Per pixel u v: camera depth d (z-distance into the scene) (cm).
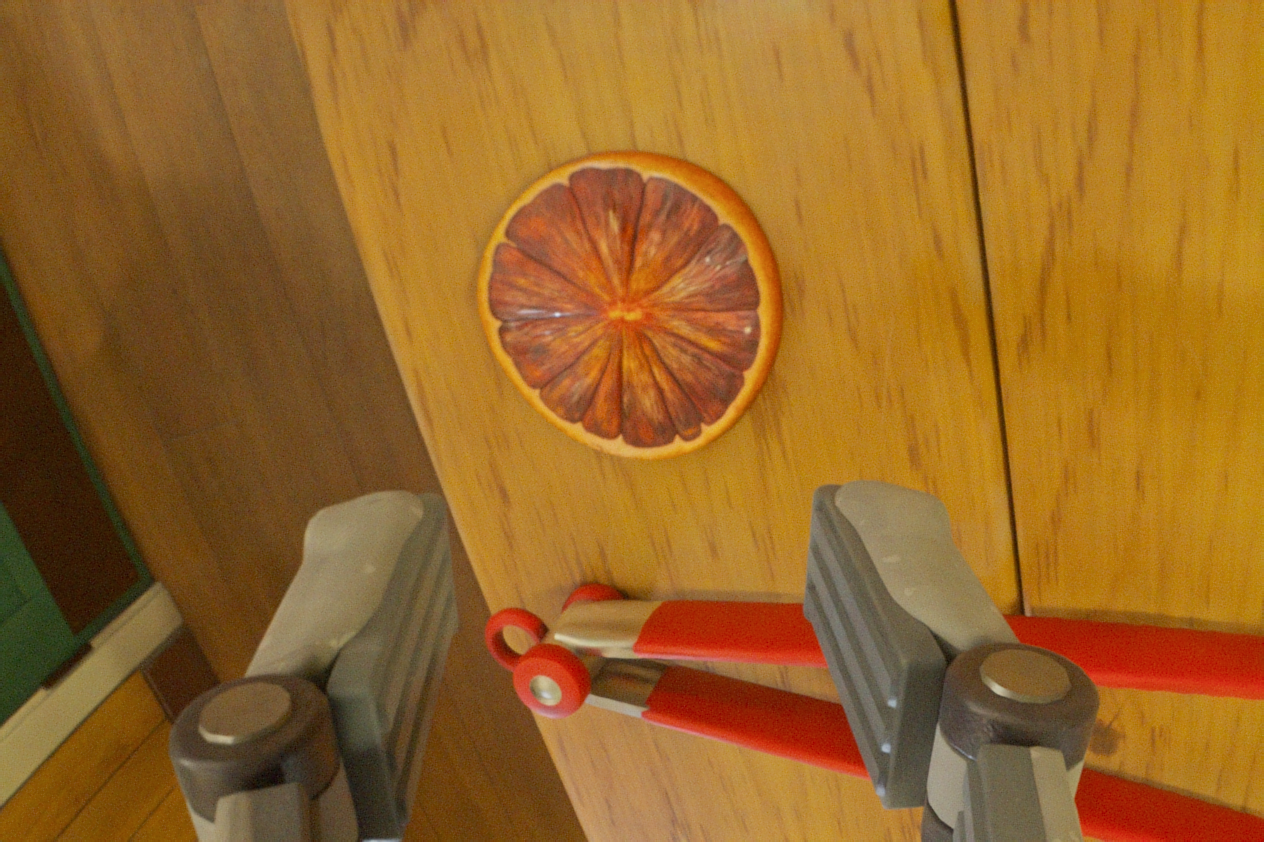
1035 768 7.5
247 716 6.5
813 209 16.5
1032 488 19.6
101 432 124.6
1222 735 22.7
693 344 18.1
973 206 16.3
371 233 17.3
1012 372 18.1
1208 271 16.3
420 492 126.9
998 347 17.9
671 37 14.6
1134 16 13.6
